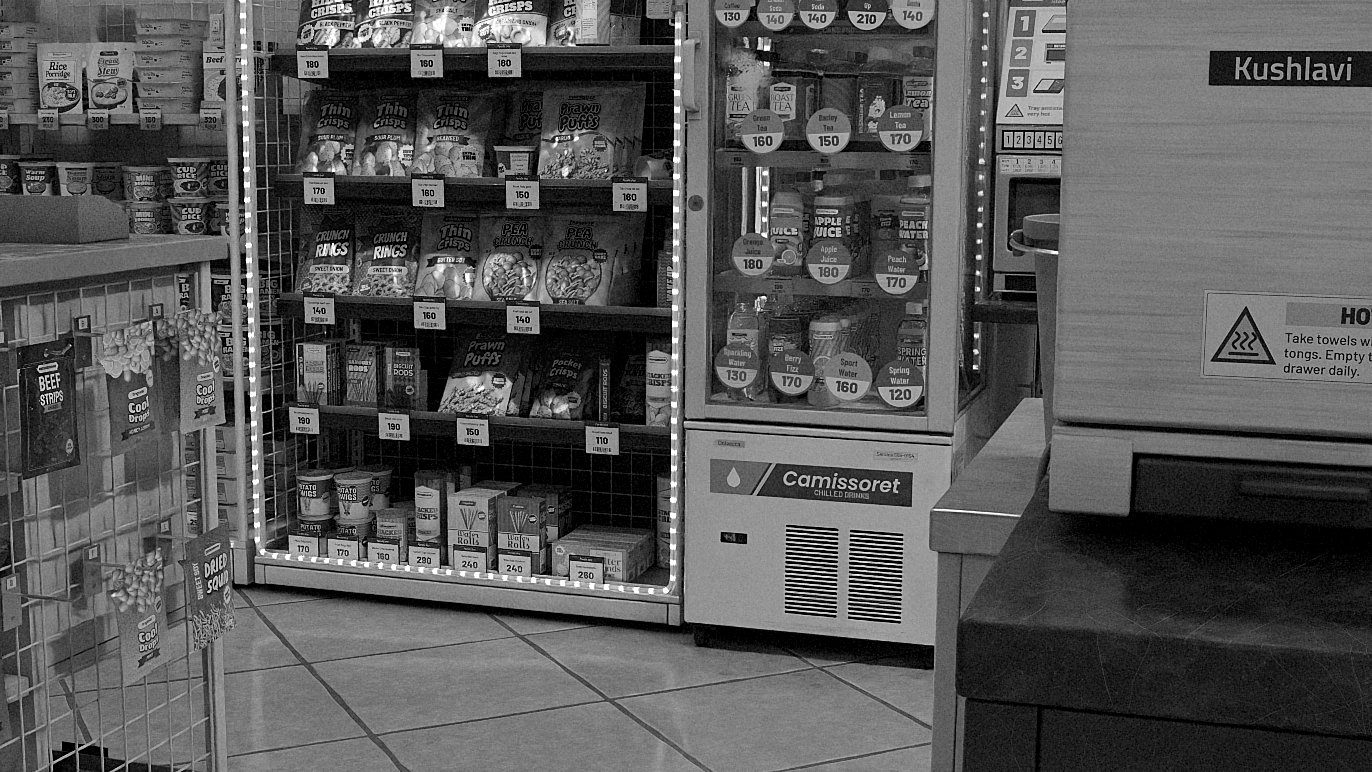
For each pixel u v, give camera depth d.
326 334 4.145
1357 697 0.674
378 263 3.866
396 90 3.911
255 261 3.815
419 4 3.790
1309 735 0.701
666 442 3.656
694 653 3.500
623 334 4.021
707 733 3.039
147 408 2.071
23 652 2.028
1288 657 0.680
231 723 3.061
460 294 3.806
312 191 3.824
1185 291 0.826
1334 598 0.752
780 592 3.446
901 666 3.425
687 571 3.500
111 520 2.167
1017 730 0.738
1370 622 0.715
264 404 4.482
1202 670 0.691
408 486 4.244
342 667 3.386
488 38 3.703
